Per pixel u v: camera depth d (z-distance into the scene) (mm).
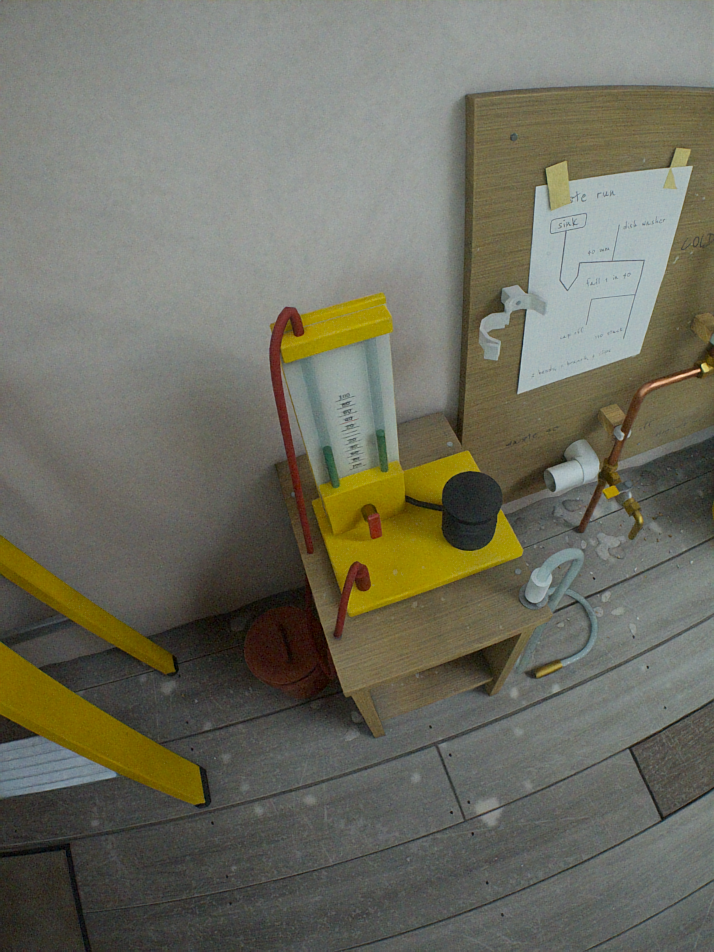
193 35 298
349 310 393
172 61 308
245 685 919
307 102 365
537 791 764
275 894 705
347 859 732
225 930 671
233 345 532
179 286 460
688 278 623
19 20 244
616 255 558
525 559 1004
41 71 278
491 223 485
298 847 749
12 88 279
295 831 764
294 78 346
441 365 649
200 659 953
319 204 441
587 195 483
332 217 455
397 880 706
